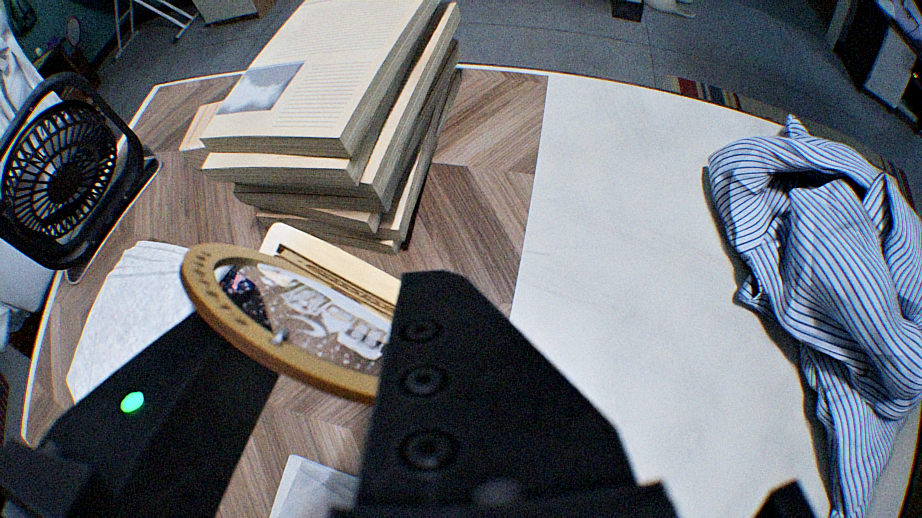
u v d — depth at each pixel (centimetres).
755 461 26.0
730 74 132.8
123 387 7.1
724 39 141.3
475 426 5.7
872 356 18.3
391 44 27.5
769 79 130.0
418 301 9.2
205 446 7.3
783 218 29.3
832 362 24.4
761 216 30.1
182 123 51.0
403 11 29.4
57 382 38.3
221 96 51.5
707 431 28.0
